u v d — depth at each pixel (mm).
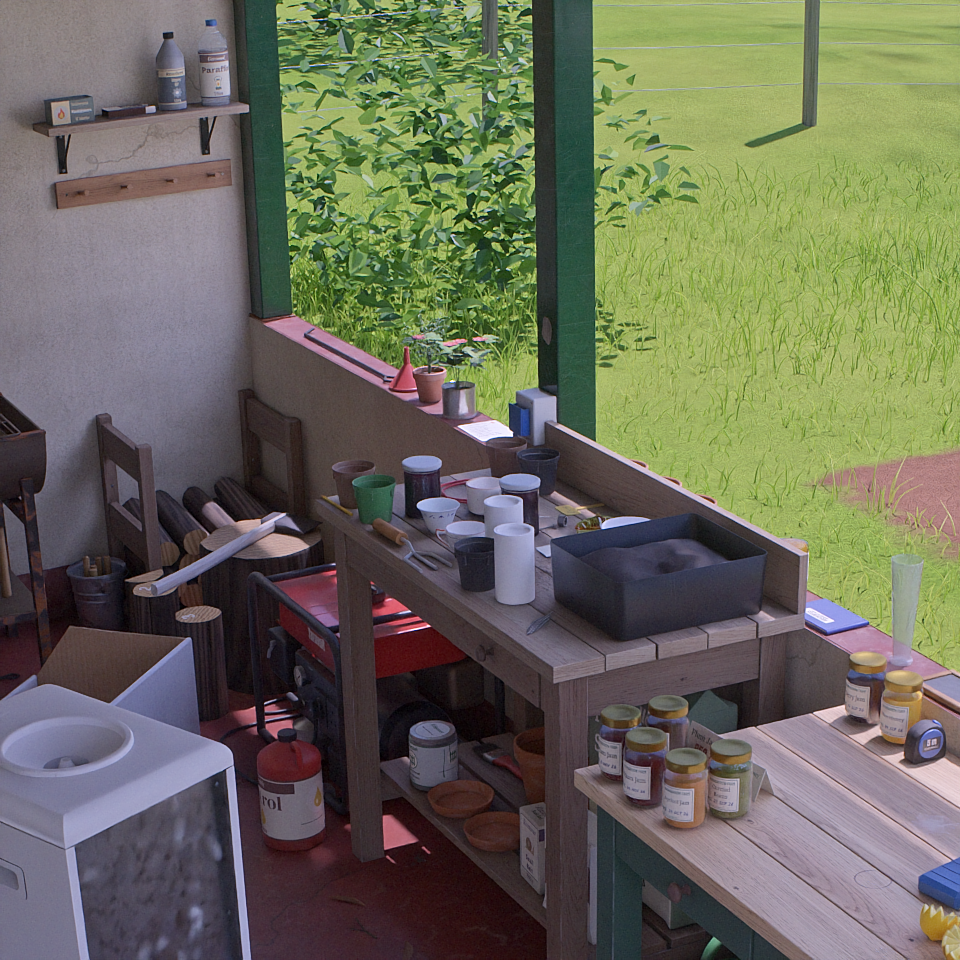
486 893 4863
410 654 5113
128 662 5572
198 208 6062
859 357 8752
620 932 3723
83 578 6181
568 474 4647
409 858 5019
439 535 4387
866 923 3152
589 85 4348
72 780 2805
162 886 2917
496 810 4737
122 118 5691
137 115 5728
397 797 5005
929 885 3198
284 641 5375
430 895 4861
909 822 3432
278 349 6134
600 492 4536
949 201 11204
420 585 4209
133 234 6009
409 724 5178
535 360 8629
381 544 4349
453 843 5079
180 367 6269
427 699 5762
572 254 4518
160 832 2881
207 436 6413
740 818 3457
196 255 6128
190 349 6257
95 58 5713
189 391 6318
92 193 5873
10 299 5933
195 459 6430
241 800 5310
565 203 4453
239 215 6129
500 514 4117
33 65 5644
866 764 3623
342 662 4793
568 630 3916
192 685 5512
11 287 5918
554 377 4656
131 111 5717
